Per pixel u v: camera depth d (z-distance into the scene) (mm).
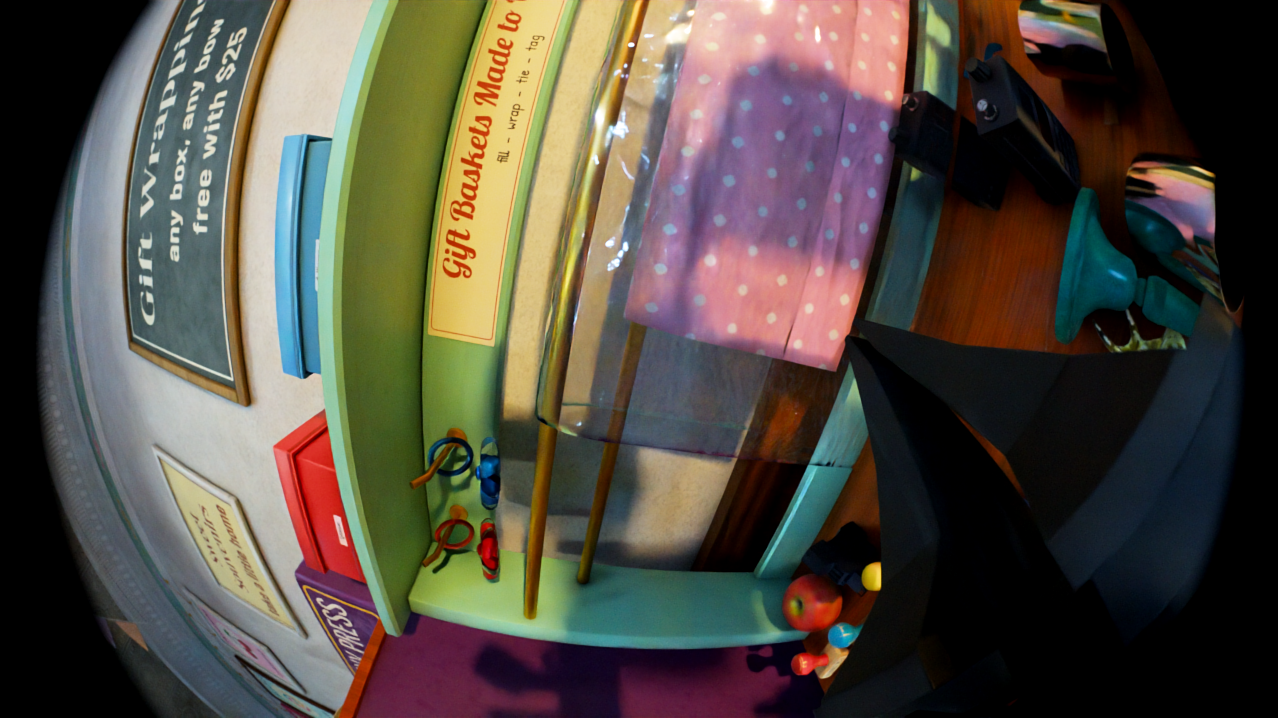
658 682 373
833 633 280
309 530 234
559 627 335
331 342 184
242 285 355
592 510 366
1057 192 160
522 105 257
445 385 328
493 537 346
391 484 280
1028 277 208
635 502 512
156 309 322
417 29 159
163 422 397
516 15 228
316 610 360
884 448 65
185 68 189
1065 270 120
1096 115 110
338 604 353
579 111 349
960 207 286
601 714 318
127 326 302
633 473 495
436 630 363
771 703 351
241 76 244
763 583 447
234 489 462
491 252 294
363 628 371
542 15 231
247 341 382
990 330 248
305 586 341
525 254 394
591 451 479
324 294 175
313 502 231
